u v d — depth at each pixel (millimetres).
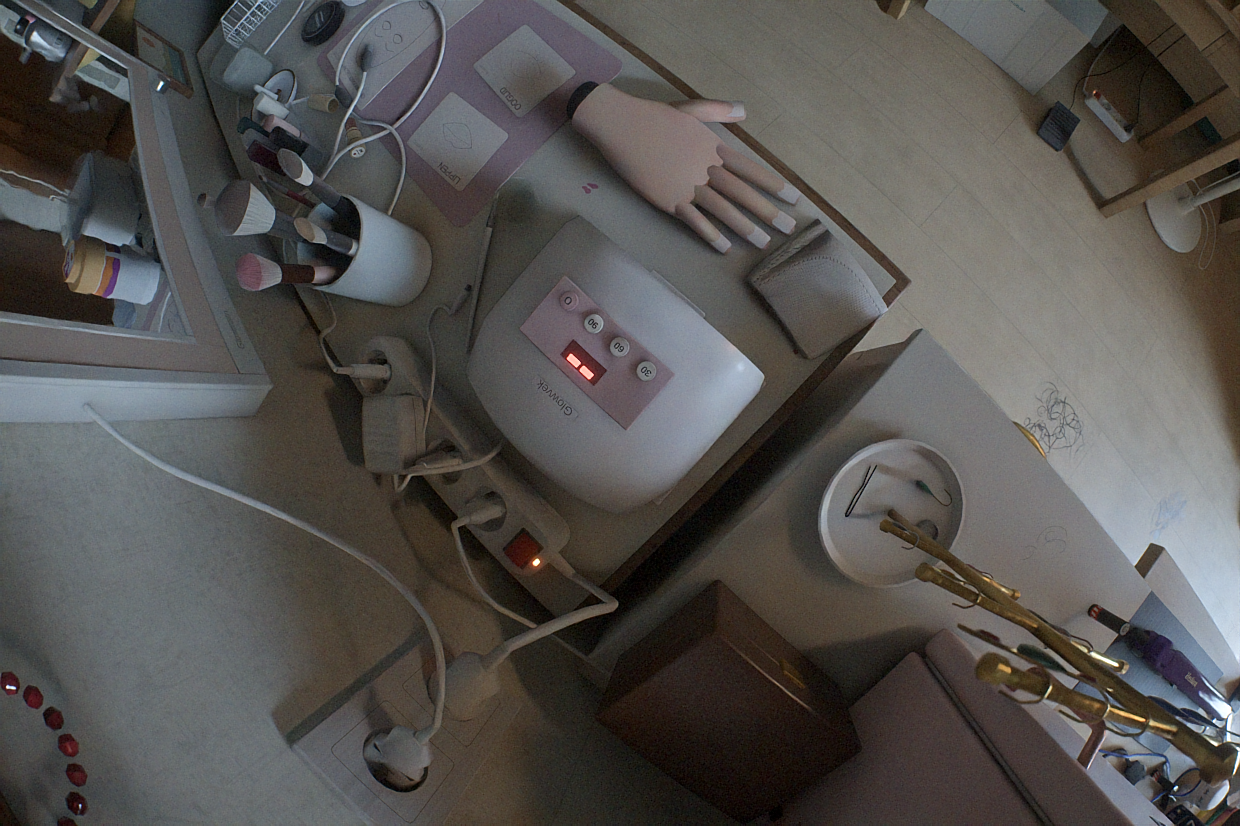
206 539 163
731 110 403
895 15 1249
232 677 122
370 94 425
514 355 321
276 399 298
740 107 403
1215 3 501
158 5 380
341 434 348
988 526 356
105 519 105
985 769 189
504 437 367
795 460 376
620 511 347
